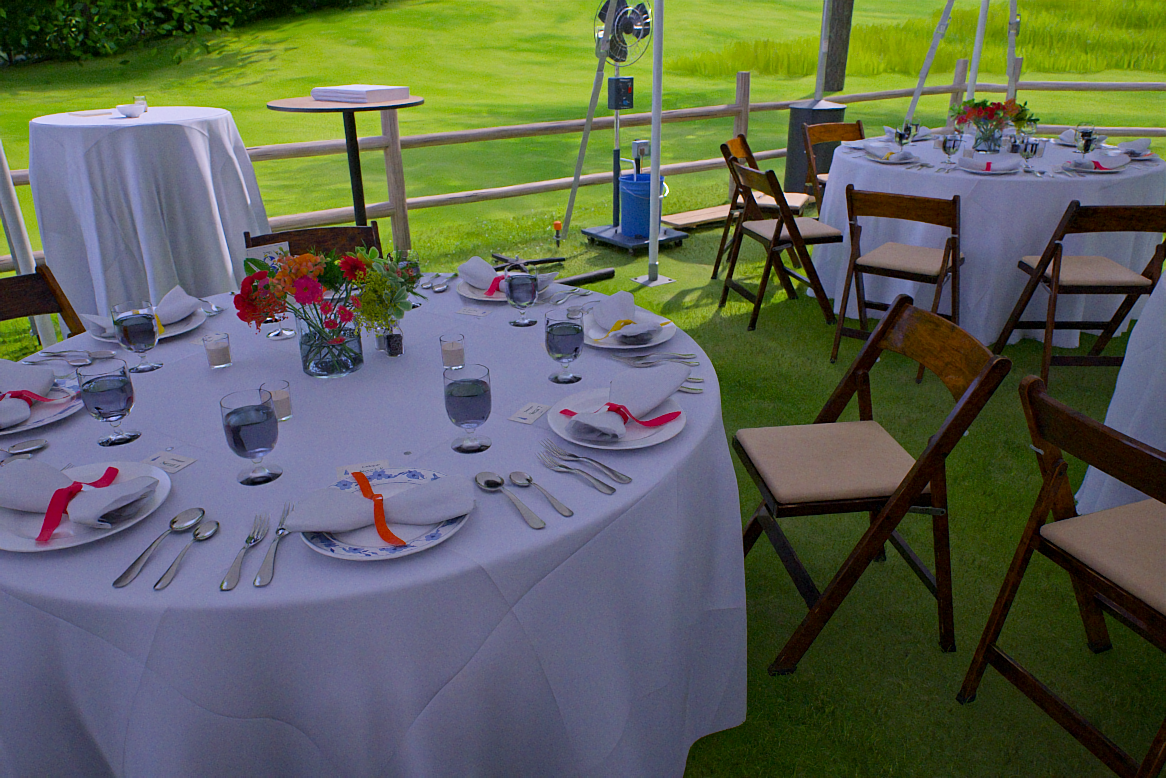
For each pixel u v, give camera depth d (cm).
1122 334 408.4
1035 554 244.7
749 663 205.0
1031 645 209.8
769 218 650.1
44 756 124.3
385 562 115.9
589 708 134.8
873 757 178.9
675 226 601.4
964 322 403.5
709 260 541.4
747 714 190.1
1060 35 1982.5
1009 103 425.1
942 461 182.7
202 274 367.7
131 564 115.2
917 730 185.5
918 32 2148.8
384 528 120.5
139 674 111.4
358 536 120.4
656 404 153.5
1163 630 152.6
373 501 123.4
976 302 393.1
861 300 395.2
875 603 225.2
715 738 183.9
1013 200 374.9
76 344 196.0
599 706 135.5
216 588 111.1
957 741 182.6
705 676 176.3
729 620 173.4
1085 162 378.2
